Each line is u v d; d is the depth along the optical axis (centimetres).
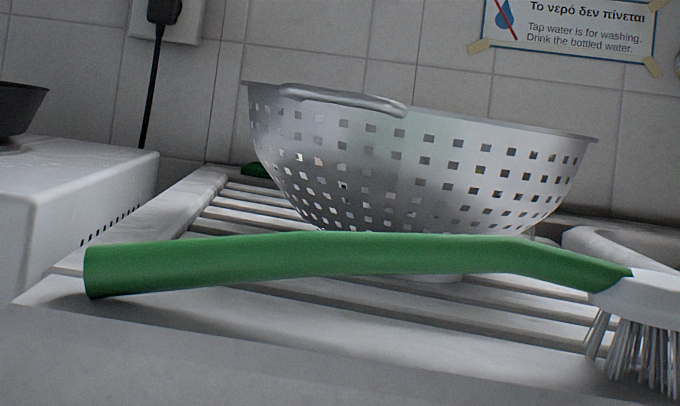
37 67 90.9
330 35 88.4
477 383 25.7
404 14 87.9
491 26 86.9
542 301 45.3
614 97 85.4
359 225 43.7
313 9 88.8
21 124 61.9
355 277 44.3
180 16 85.7
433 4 87.7
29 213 41.8
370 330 29.7
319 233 29.0
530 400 25.3
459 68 87.0
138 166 67.9
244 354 26.2
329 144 41.7
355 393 25.4
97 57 90.4
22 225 41.7
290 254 28.4
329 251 28.4
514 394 25.5
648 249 72.6
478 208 40.8
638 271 29.8
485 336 35.5
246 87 88.8
